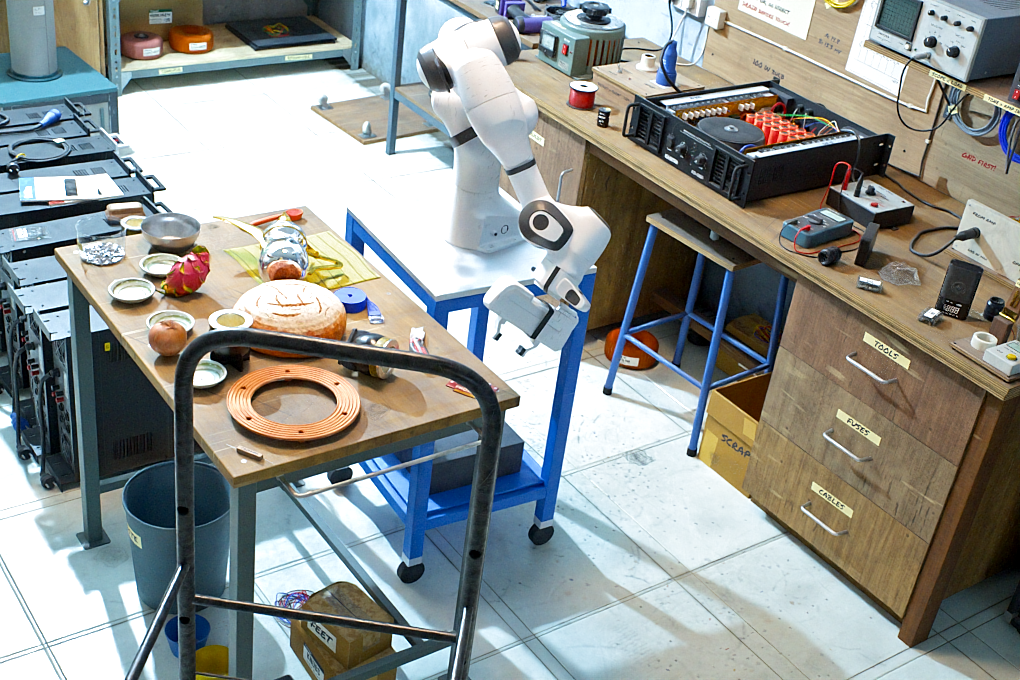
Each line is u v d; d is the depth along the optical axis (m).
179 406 2.040
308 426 2.481
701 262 4.221
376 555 3.493
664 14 4.715
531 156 2.711
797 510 3.658
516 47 2.689
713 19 4.449
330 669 2.978
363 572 3.177
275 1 6.646
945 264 3.472
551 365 4.408
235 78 6.258
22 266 3.597
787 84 4.289
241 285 2.938
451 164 5.710
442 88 2.695
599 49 4.338
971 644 3.476
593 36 4.313
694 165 3.734
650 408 4.257
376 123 5.948
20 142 4.235
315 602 3.021
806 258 3.402
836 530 3.551
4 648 3.062
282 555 3.449
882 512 3.401
